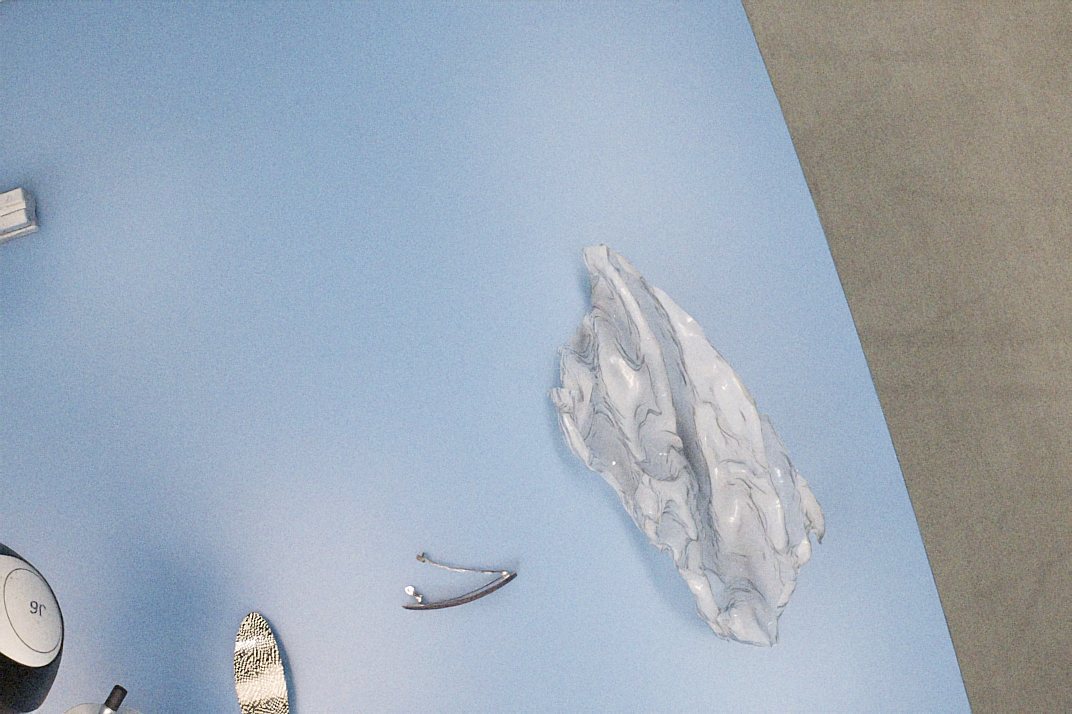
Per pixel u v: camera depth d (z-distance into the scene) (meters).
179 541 0.966
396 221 1.011
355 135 1.023
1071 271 1.737
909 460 1.691
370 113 1.027
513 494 0.973
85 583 0.960
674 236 1.009
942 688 0.947
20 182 1.017
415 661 0.951
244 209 1.013
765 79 1.032
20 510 0.970
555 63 1.034
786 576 0.963
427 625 0.956
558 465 0.977
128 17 1.043
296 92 1.030
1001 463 1.690
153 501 0.972
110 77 1.033
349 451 0.979
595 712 0.945
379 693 0.947
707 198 1.014
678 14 1.042
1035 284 1.734
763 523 0.970
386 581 0.962
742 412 0.984
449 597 0.960
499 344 0.994
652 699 0.947
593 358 0.992
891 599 0.959
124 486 0.974
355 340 0.994
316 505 0.972
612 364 0.991
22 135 1.025
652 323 0.997
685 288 1.001
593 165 1.019
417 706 0.945
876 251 1.741
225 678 0.948
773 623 0.956
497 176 1.017
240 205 1.013
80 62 1.036
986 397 1.706
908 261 1.739
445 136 1.023
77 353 0.992
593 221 1.011
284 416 0.984
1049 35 1.801
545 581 0.962
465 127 1.024
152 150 1.022
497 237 1.008
